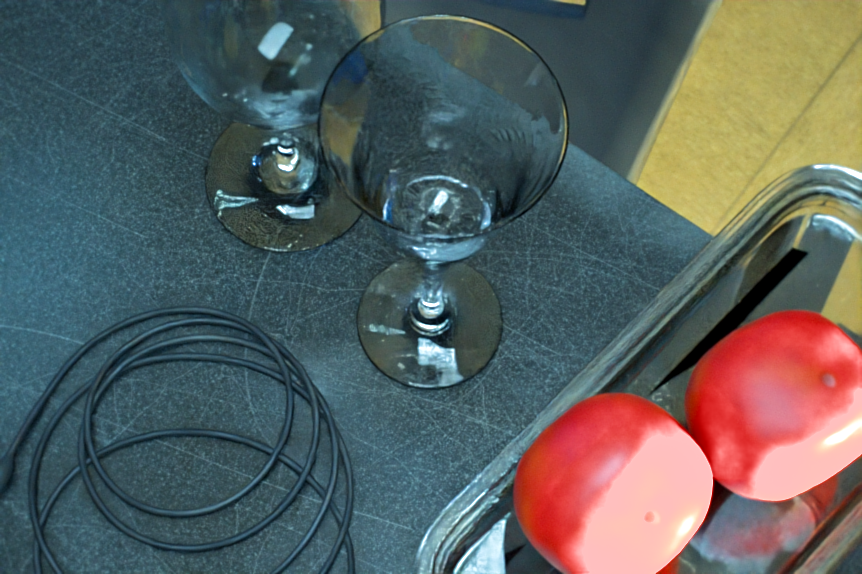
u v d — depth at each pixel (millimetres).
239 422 943
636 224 988
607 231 986
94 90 1009
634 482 638
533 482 652
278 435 941
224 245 978
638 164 1255
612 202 992
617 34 1207
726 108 1856
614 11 1197
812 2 1902
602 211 990
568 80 1261
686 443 654
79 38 1020
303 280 972
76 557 916
